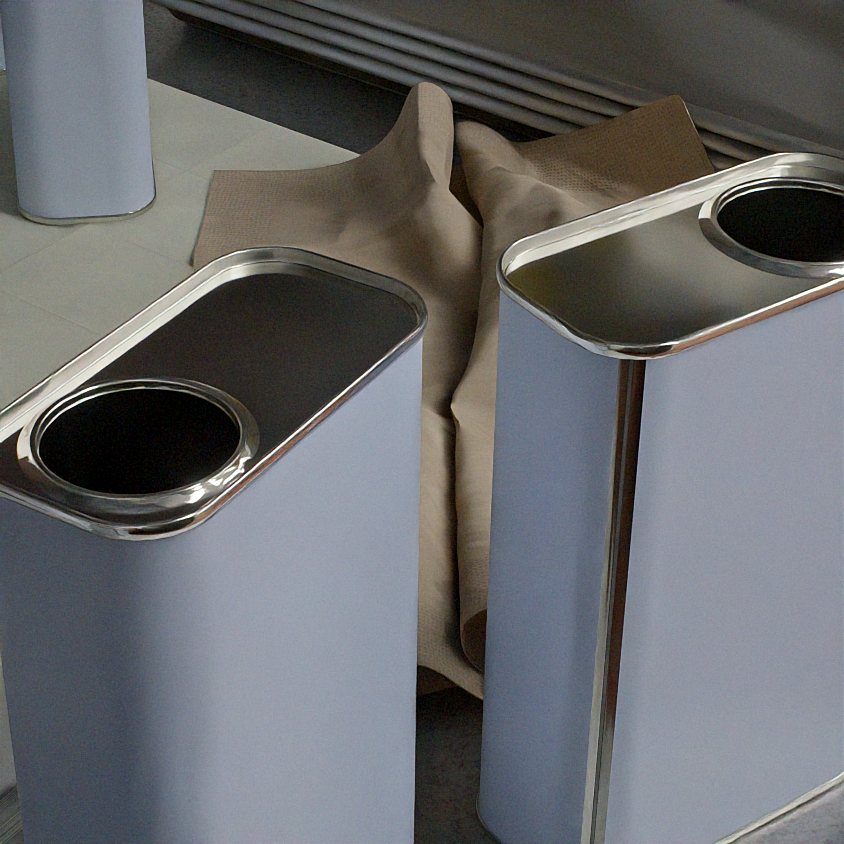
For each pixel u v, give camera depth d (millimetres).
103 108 863
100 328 822
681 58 971
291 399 469
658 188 898
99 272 857
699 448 509
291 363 481
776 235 576
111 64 853
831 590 572
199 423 527
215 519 435
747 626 556
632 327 496
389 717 541
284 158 941
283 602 472
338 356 483
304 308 500
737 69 962
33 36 842
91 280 852
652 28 998
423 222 843
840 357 525
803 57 974
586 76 902
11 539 443
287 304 502
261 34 1000
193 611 441
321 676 500
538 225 816
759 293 509
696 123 877
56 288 846
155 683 447
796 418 526
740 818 600
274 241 874
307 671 492
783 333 507
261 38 1021
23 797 491
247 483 439
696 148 880
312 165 936
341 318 497
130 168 882
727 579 541
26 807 491
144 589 434
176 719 454
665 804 574
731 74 957
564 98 911
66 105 860
